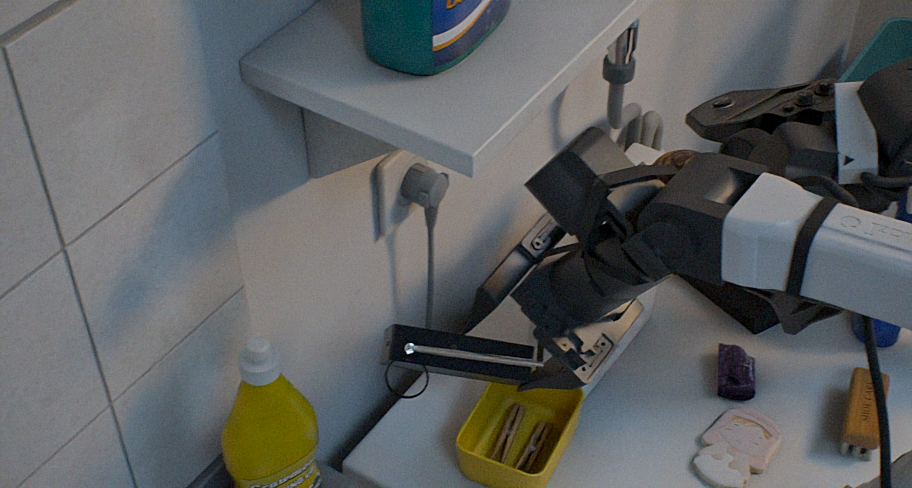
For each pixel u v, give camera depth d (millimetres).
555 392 1211
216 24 859
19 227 763
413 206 1190
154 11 789
